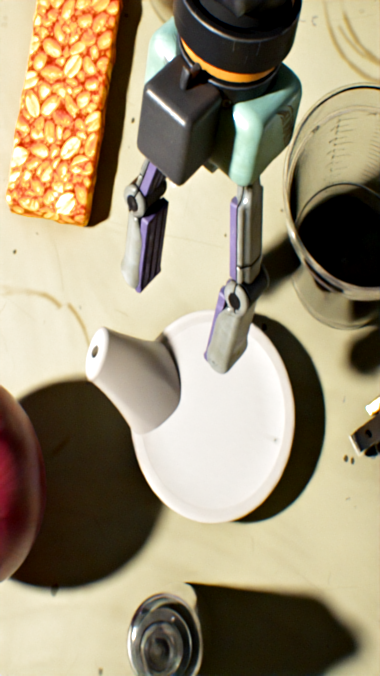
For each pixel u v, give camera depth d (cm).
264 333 59.7
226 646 56.9
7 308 60.7
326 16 62.8
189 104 42.5
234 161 44.3
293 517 57.9
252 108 43.4
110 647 57.2
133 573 57.8
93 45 61.7
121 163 61.9
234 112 43.5
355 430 57.0
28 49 63.4
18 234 61.5
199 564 57.7
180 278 60.5
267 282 49.6
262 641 56.8
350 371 59.1
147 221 51.3
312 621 56.9
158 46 44.8
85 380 59.8
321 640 56.7
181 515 58.2
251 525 57.9
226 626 57.1
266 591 57.3
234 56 41.8
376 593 56.9
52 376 59.9
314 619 56.9
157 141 43.4
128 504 58.5
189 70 42.7
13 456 51.7
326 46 62.5
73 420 59.4
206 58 42.2
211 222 61.0
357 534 57.5
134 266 53.1
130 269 53.3
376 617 56.7
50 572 58.0
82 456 59.1
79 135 60.8
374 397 58.8
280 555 57.5
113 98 62.6
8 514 51.3
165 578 57.7
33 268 61.1
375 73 62.0
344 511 57.8
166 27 45.1
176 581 57.6
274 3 41.1
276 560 57.5
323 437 58.5
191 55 43.2
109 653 57.1
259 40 41.5
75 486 58.8
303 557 57.5
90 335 60.2
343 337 59.4
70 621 57.5
